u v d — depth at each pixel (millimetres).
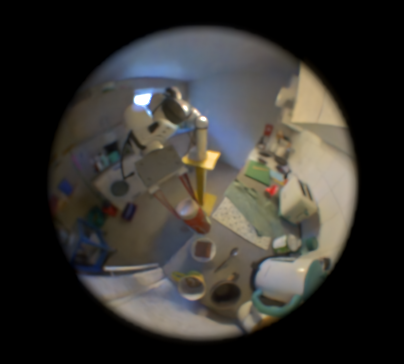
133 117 138
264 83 646
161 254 846
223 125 1742
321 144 216
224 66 642
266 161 828
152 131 148
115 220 1074
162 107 179
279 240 227
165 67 586
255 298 80
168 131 180
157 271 198
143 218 1206
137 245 869
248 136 1537
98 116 450
